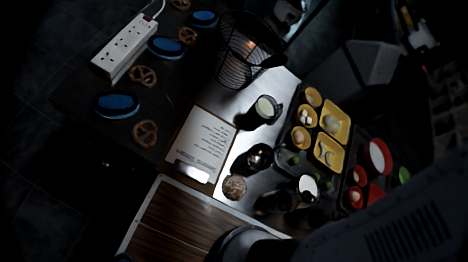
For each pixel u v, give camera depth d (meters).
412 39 1.610
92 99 0.525
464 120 3.026
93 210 1.111
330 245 0.258
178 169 0.558
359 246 0.227
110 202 1.159
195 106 0.640
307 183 0.633
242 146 0.677
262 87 0.781
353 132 0.900
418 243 0.172
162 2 0.699
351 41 1.451
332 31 2.692
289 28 1.959
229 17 1.947
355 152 0.907
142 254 0.455
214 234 0.533
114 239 1.118
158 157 0.559
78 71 0.526
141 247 0.458
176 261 0.480
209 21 0.723
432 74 1.784
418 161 2.775
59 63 1.218
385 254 0.199
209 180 0.596
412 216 0.182
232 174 0.622
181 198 0.523
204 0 1.879
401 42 1.611
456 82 3.189
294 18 1.793
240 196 0.610
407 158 2.647
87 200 1.111
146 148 0.542
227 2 1.998
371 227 0.219
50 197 1.034
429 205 0.170
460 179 0.149
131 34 0.582
